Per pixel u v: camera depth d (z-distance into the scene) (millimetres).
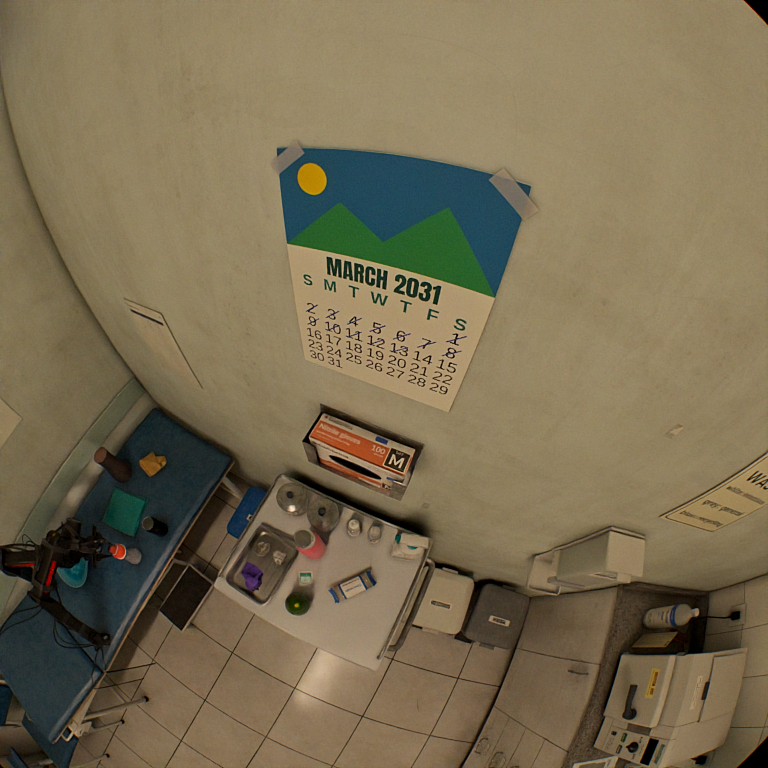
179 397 1073
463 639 1272
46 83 177
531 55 112
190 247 404
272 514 924
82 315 884
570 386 311
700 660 273
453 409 432
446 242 257
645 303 203
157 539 989
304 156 240
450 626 1066
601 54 86
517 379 341
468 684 1117
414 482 682
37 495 779
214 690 1006
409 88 166
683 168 111
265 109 212
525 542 719
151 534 998
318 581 799
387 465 521
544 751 451
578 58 98
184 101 216
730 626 349
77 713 369
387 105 183
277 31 144
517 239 228
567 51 97
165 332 670
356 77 170
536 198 194
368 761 798
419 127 189
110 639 661
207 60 173
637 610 659
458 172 204
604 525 497
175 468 1202
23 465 709
